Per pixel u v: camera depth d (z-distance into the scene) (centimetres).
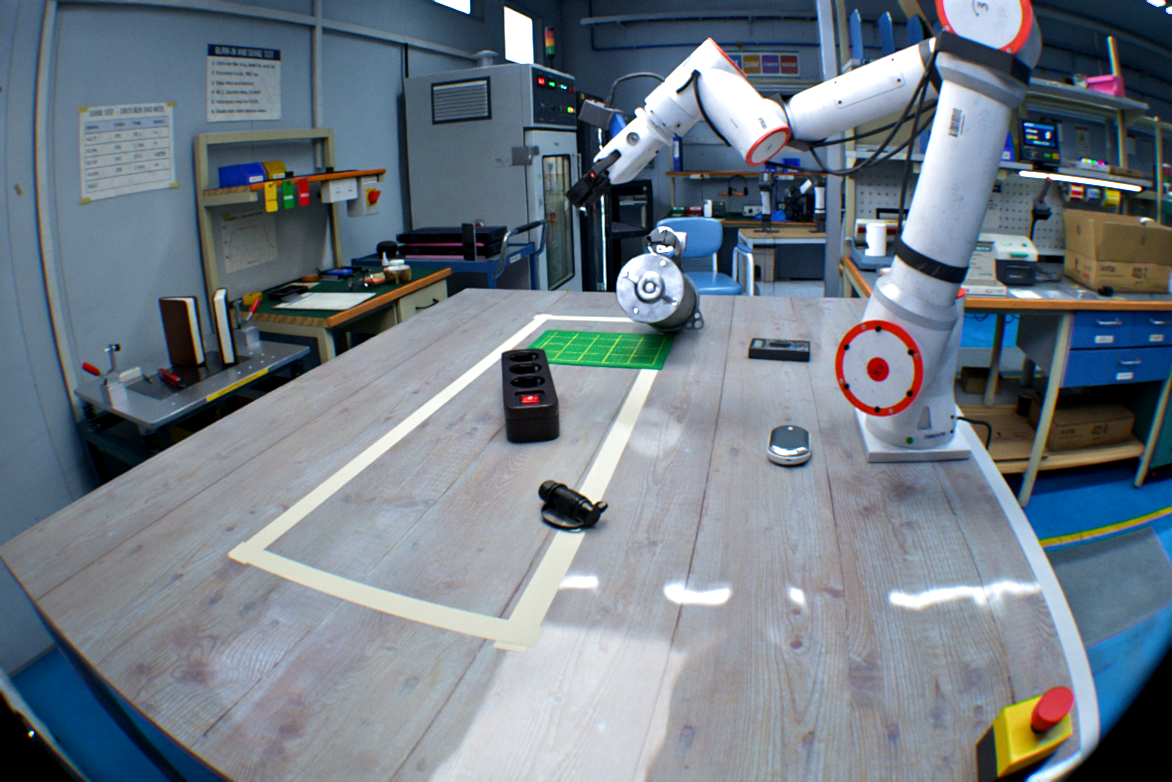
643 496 72.5
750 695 38.8
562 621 50.7
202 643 41.9
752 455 80.4
